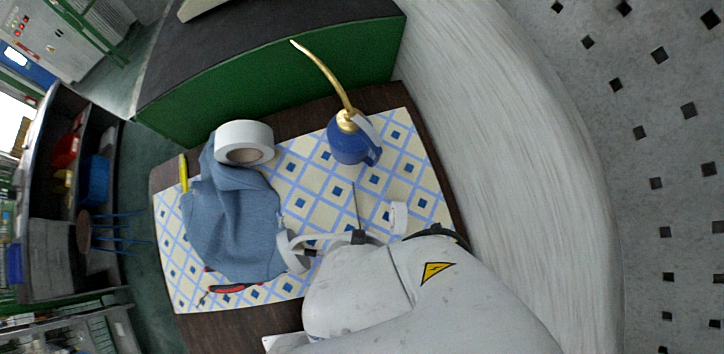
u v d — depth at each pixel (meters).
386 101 0.424
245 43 0.284
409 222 0.362
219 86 0.321
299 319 0.319
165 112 0.302
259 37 0.287
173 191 0.368
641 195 0.058
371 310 0.100
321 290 0.119
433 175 0.384
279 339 0.292
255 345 0.299
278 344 0.270
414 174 0.384
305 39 0.303
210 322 0.305
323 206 0.368
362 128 0.262
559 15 0.082
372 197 0.373
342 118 0.284
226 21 0.306
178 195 0.367
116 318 0.783
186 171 0.378
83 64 1.425
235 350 0.292
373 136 0.264
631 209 0.066
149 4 1.525
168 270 0.324
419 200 0.372
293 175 0.381
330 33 0.307
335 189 0.376
